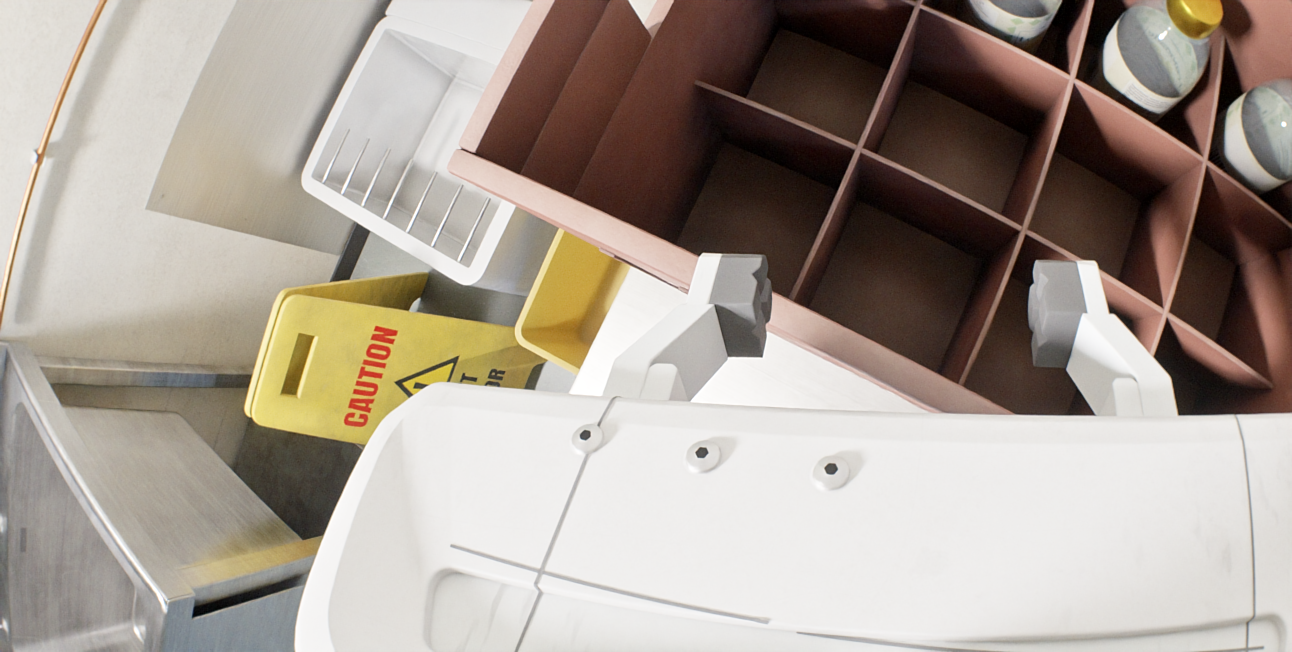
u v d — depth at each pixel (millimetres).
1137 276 351
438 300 1533
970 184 422
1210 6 226
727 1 357
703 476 111
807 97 455
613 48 274
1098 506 87
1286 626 60
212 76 987
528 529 113
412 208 1537
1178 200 314
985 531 92
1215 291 365
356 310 1019
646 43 298
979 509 94
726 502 107
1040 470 95
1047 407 398
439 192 1520
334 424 1051
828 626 90
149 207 982
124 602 1076
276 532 936
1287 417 82
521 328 1201
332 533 116
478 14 1198
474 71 1341
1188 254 373
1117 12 345
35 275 788
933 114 431
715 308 150
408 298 1467
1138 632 73
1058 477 93
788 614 93
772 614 93
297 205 1342
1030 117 384
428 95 1485
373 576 109
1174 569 76
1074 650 77
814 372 453
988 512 93
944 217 372
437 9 1226
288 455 1389
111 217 910
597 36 258
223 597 717
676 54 332
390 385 1125
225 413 1381
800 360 456
